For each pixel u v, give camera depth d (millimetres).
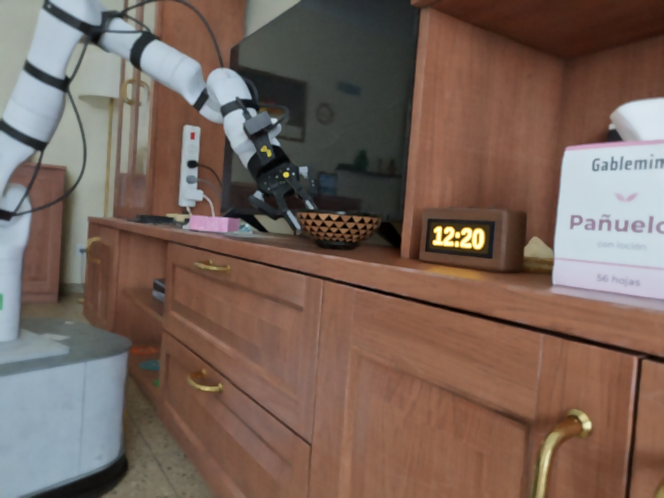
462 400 479
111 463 1098
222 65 1004
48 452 984
